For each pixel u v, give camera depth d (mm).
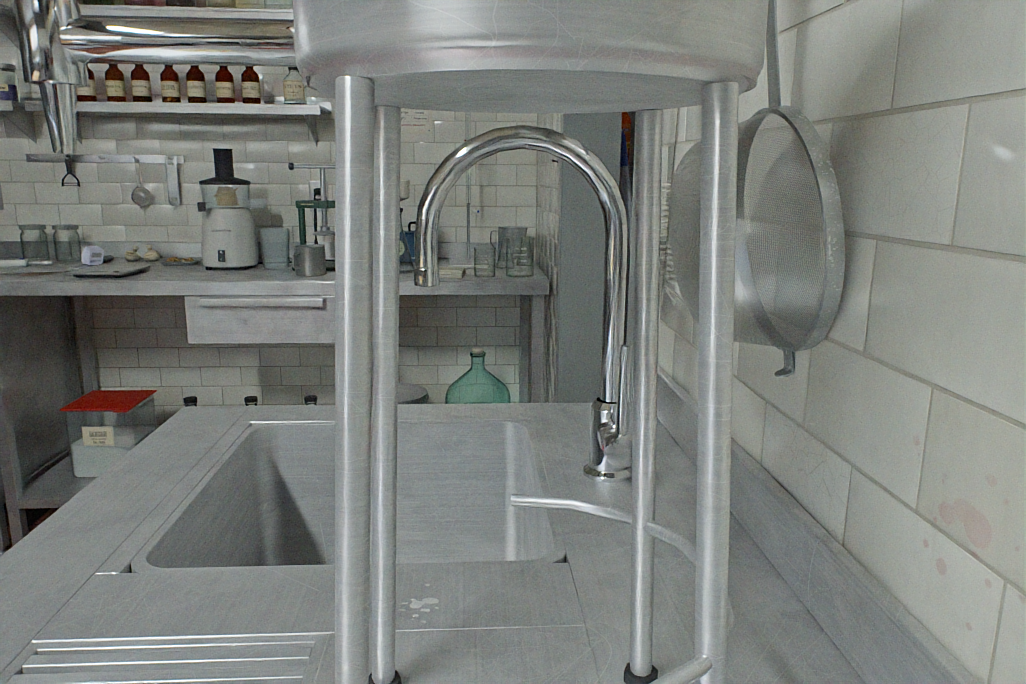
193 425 959
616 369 780
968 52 400
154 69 2721
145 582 591
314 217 2772
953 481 414
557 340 2185
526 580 598
